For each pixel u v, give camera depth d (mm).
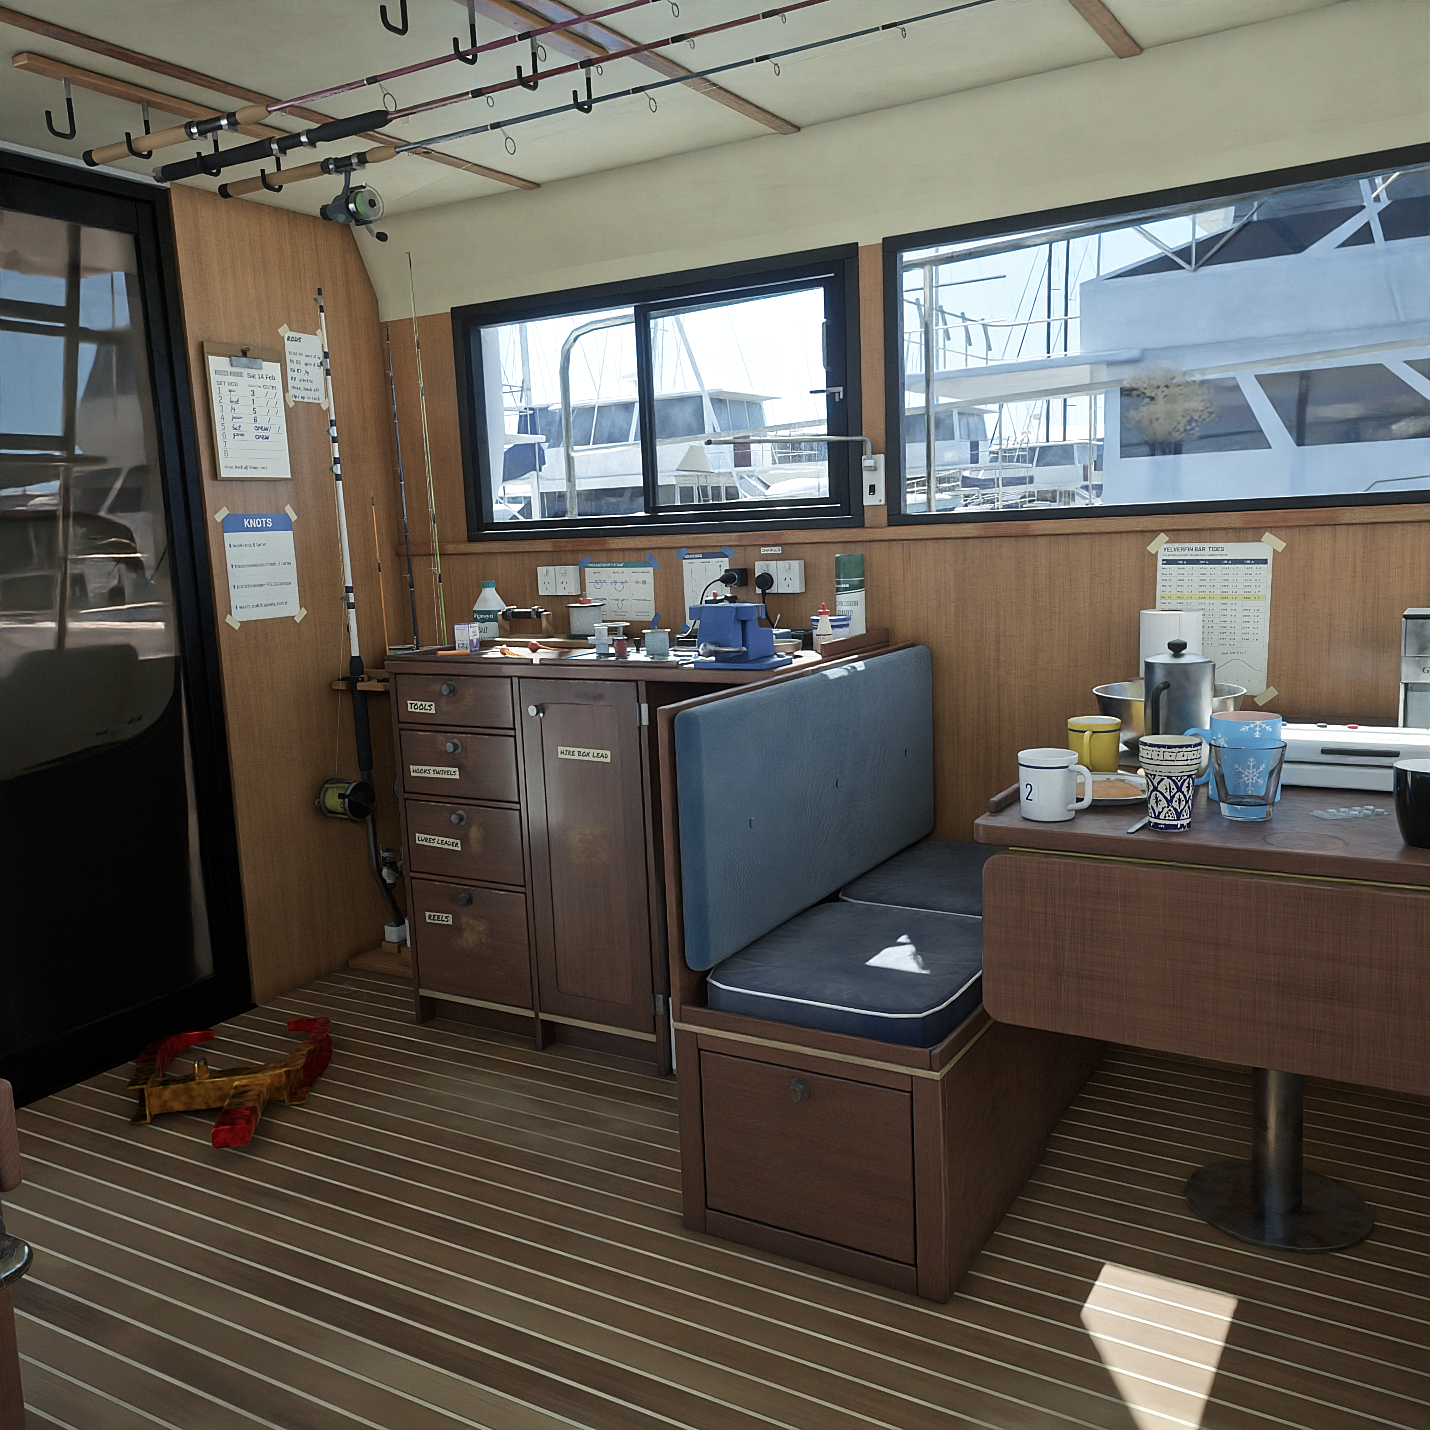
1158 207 2506
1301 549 2469
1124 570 2640
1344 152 2341
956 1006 1994
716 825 2079
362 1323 1955
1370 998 1553
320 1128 2596
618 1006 2788
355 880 3566
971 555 2800
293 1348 1905
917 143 2678
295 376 3321
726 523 3094
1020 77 2523
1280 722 1859
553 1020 2892
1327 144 2352
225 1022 3190
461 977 3019
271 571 3276
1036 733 2785
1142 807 1870
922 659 2811
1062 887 1728
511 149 2837
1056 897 1734
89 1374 1875
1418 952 1521
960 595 2826
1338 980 1568
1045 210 2612
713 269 3010
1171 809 1720
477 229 3282
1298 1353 1804
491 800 2898
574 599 3366
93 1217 2304
